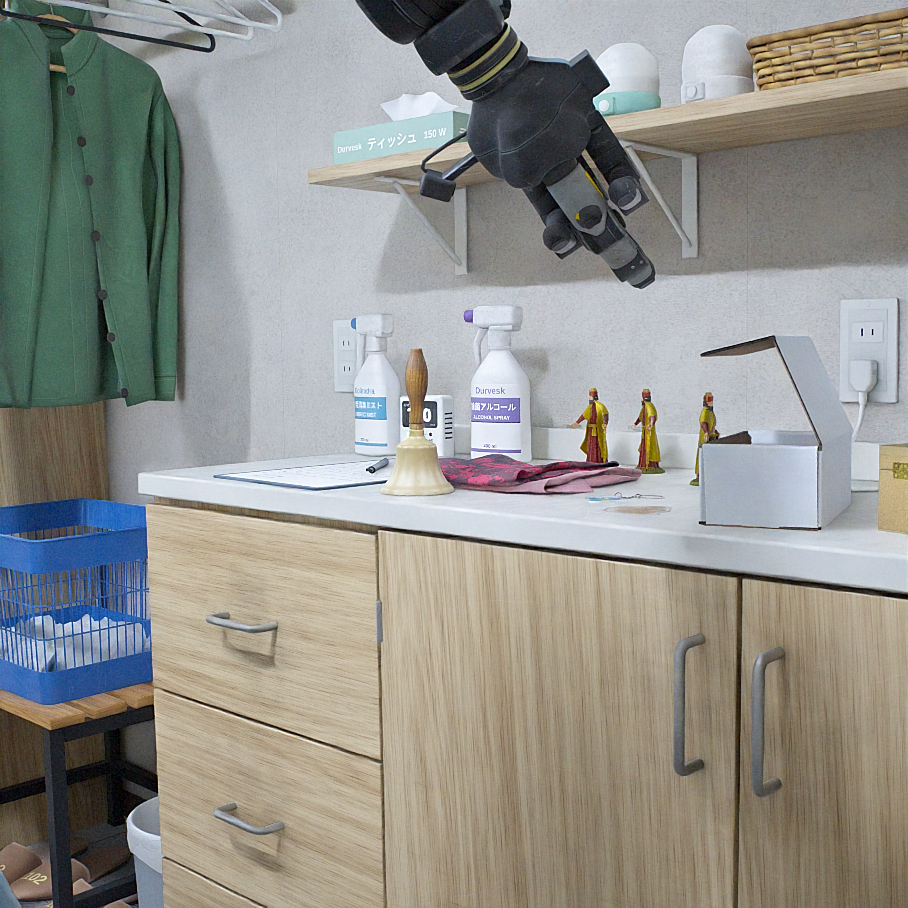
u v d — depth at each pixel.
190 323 2.302
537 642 1.145
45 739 1.849
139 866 1.817
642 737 1.068
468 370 1.812
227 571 1.486
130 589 2.527
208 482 1.491
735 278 1.489
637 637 1.064
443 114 1.586
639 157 1.534
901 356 1.351
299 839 1.428
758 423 1.483
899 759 0.904
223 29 2.164
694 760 1.023
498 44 0.869
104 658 2.034
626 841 1.089
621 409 1.624
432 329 1.857
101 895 1.917
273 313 2.124
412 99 1.691
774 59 1.237
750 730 0.992
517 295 1.735
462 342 1.816
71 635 1.927
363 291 1.959
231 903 1.539
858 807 0.930
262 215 2.125
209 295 2.253
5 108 2.009
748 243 1.473
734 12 1.460
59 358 2.102
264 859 1.481
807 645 0.950
